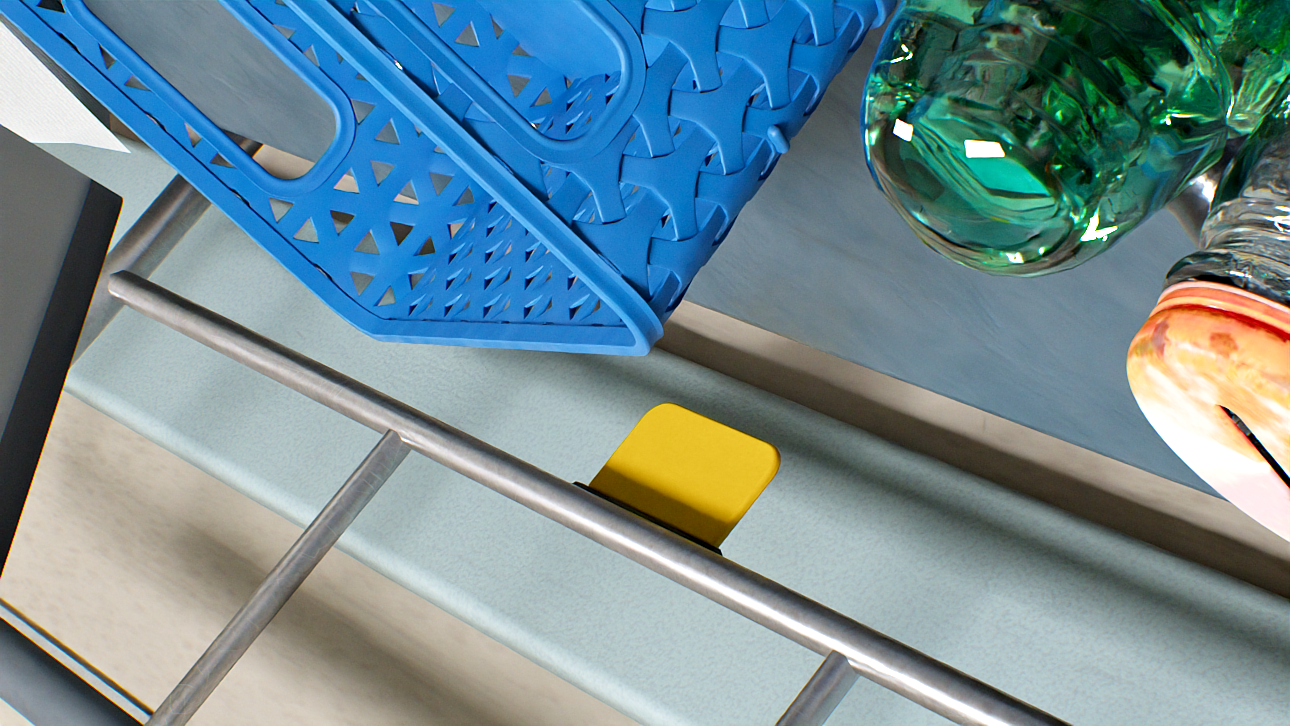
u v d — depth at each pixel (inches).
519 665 51.96
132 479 63.35
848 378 51.83
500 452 49.34
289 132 52.63
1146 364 18.84
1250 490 19.46
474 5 37.98
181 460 62.71
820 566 47.69
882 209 34.97
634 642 49.11
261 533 59.22
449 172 37.98
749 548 48.97
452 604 52.85
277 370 55.02
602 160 27.80
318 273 37.53
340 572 56.82
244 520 59.87
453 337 34.10
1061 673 43.24
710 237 28.48
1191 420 19.11
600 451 52.97
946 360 38.12
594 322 30.36
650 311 28.04
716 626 48.20
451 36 37.91
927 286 36.19
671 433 48.19
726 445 47.18
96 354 65.75
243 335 56.41
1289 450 18.38
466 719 51.85
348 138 37.55
